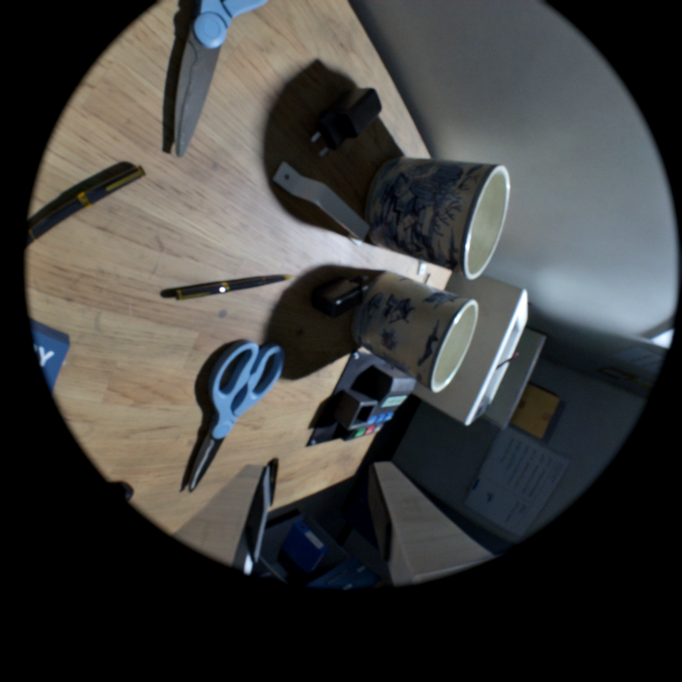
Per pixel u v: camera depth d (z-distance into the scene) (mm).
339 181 348
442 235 328
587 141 314
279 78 250
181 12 173
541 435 1476
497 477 2579
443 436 3002
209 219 245
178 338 253
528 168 420
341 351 466
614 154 305
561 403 2538
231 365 308
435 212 328
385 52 341
